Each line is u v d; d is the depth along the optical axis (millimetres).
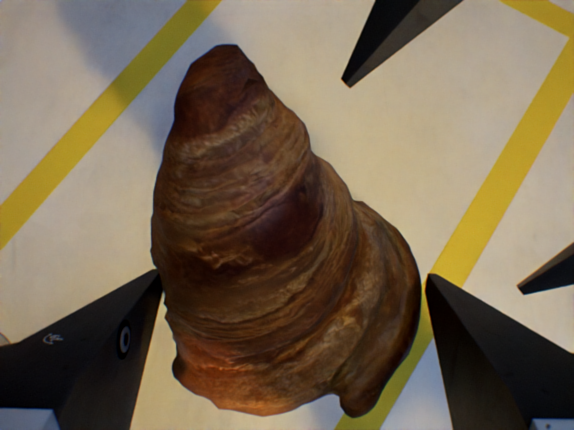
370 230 121
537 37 429
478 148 397
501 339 99
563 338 354
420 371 347
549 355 93
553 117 406
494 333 101
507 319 107
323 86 413
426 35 428
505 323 106
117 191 384
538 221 380
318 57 421
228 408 123
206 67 84
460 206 383
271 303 99
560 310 360
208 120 85
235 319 100
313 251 98
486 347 95
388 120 404
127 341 106
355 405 127
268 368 114
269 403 119
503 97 411
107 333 99
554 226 378
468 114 406
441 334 121
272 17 433
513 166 393
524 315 359
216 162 86
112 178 388
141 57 420
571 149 398
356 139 399
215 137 86
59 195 383
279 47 424
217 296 97
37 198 382
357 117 405
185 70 417
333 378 127
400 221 379
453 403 111
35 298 360
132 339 111
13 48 422
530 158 395
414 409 339
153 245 106
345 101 409
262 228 89
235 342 105
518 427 78
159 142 397
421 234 376
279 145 90
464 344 104
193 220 90
